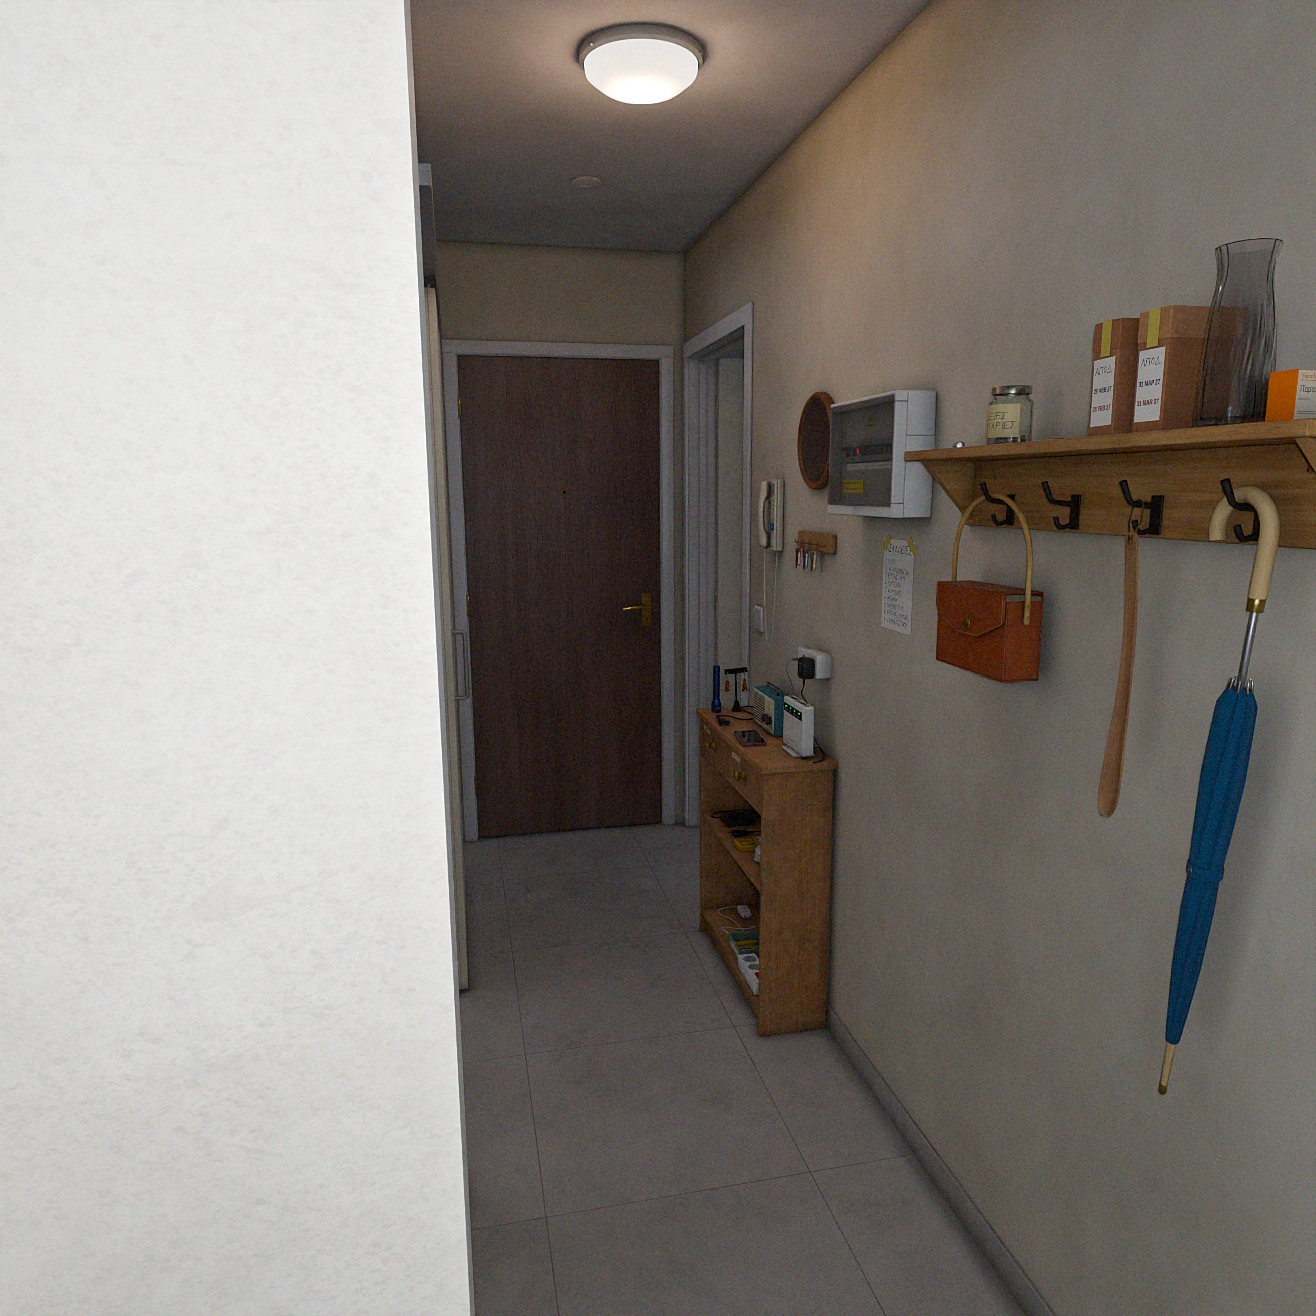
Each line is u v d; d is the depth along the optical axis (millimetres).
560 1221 1989
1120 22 1376
